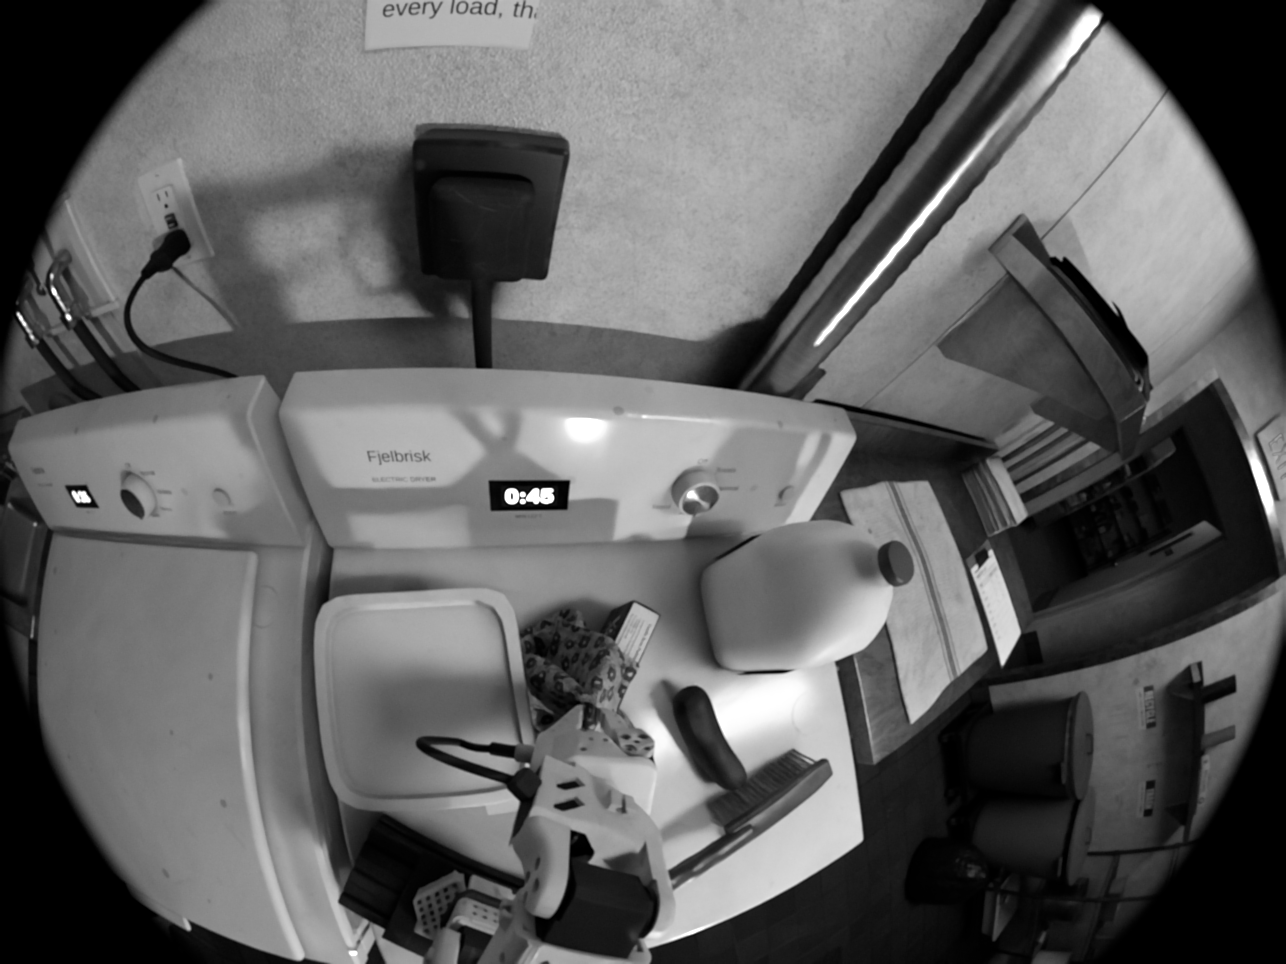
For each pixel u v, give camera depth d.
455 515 0.361
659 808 0.327
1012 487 0.825
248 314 0.235
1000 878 0.807
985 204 0.242
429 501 0.340
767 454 0.432
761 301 0.390
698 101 0.187
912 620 0.565
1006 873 0.812
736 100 0.185
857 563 0.288
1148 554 1.377
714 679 0.421
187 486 0.217
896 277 0.280
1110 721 0.745
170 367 0.223
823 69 0.154
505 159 0.183
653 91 0.177
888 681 0.494
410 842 0.214
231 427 0.214
